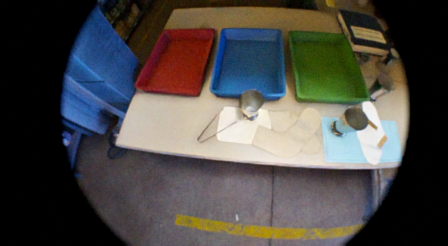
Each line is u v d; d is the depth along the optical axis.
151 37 2.320
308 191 1.298
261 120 0.583
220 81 0.671
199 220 1.256
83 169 1.486
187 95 0.648
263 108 0.607
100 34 0.470
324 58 0.691
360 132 0.532
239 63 0.707
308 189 1.305
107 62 0.522
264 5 2.476
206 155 0.544
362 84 0.563
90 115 1.449
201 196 1.341
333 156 0.509
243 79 0.667
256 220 1.232
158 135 0.587
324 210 1.217
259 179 1.374
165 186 1.392
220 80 0.673
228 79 0.673
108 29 0.502
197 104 0.634
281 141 0.544
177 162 1.484
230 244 1.162
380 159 0.486
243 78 0.670
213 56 0.741
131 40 2.342
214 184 1.380
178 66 0.724
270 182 1.356
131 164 1.497
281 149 0.533
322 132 0.550
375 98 0.564
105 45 0.502
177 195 1.354
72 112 1.233
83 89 0.568
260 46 0.744
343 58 0.683
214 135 0.566
